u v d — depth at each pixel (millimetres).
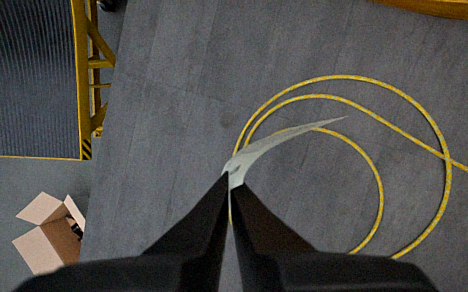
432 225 277
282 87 311
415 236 286
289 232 80
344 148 298
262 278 66
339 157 301
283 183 320
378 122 287
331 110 299
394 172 287
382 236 295
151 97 359
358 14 283
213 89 334
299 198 316
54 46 729
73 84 723
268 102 313
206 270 75
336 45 292
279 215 325
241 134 325
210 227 82
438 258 282
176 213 363
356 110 292
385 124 282
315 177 309
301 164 312
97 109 1336
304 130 150
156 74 354
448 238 278
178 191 359
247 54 319
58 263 1432
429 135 275
